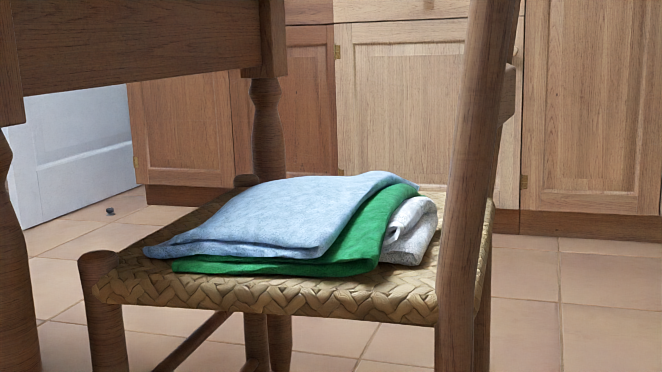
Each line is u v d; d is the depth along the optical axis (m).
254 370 1.020
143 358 1.406
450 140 2.102
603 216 2.063
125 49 0.706
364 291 0.564
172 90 2.512
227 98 2.446
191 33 0.835
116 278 0.618
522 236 2.141
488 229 0.740
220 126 2.480
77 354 1.435
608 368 1.298
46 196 2.498
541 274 1.805
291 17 2.301
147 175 2.630
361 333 1.487
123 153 2.943
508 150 2.051
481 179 0.511
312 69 2.320
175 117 2.534
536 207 2.062
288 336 1.163
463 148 0.508
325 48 2.295
